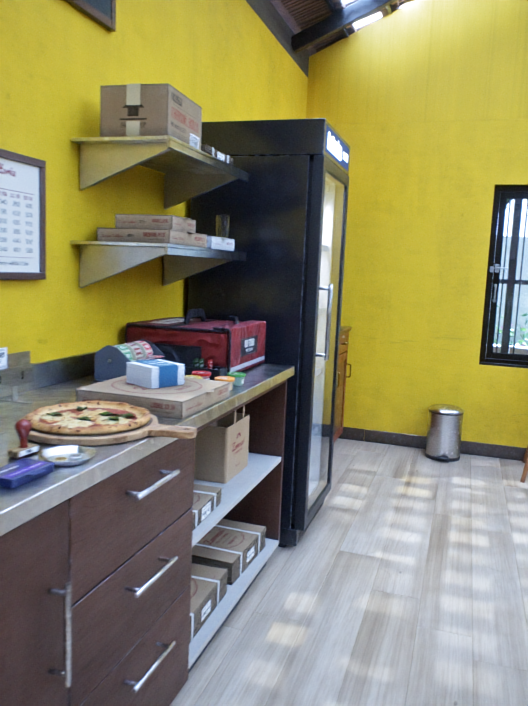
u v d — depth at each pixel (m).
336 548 2.986
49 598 1.150
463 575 2.770
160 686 1.648
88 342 2.248
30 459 1.209
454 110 4.453
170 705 1.870
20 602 1.072
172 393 1.739
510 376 4.538
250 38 3.531
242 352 2.414
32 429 1.422
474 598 2.575
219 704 1.883
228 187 2.821
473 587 2.667
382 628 2.327
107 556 1.336
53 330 2.051
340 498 3.651
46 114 1.932
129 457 1.374
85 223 2.172
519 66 4.296
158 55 2.560
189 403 1.687
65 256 2.080
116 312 2.412
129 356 2.146
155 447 1.489
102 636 1.343
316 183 2.698
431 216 4.580
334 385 3.335
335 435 4.587
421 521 3.361
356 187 4.720
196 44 2.884
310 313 2.770
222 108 3.232
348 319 4.851
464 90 4.418
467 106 4.424
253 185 2.785
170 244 2.003
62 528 1.172
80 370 2.177
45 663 1.155
